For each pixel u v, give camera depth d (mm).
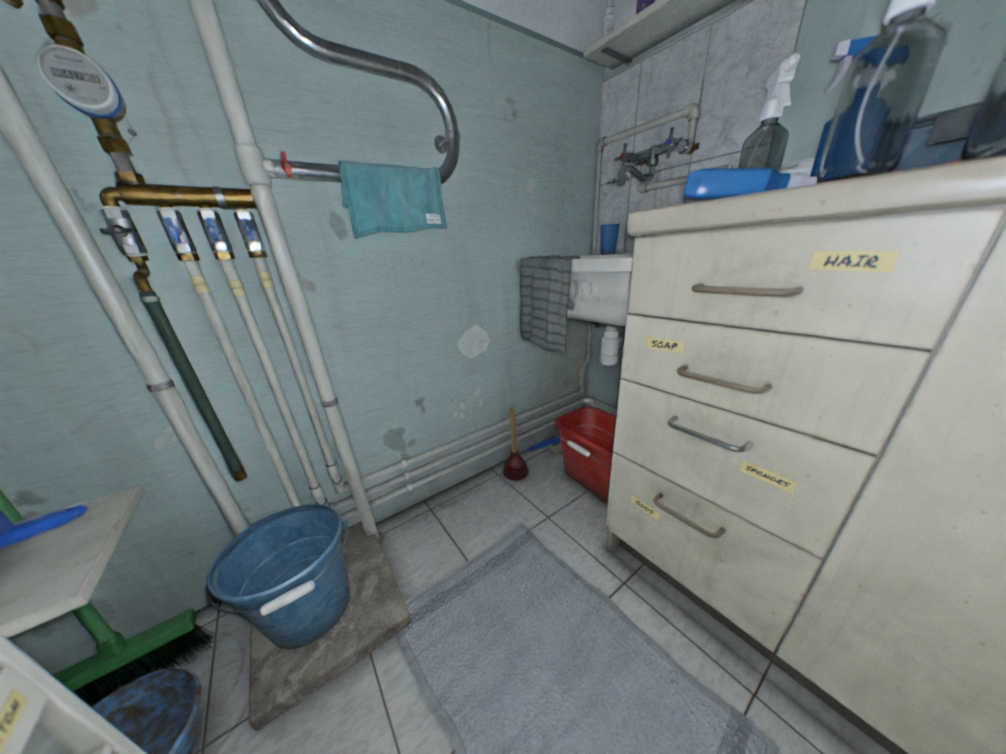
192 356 691
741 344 502
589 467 1124
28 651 678
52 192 489
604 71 1090
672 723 594
